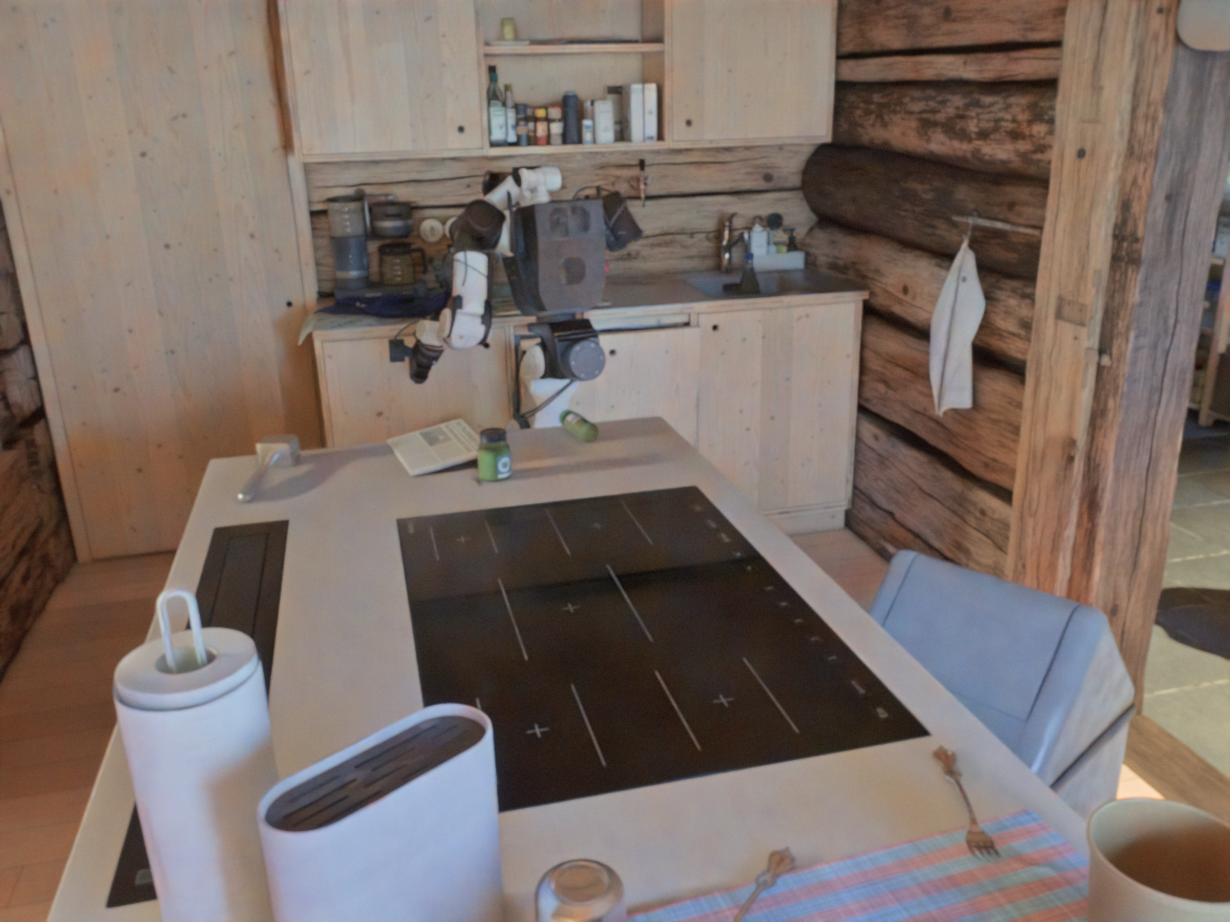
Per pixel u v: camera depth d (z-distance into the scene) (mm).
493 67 3516
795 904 887
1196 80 2207
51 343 3581
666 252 4033
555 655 1298
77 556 3828
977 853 940
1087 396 2509
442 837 727
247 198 3588
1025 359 2862
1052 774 1487
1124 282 2375
